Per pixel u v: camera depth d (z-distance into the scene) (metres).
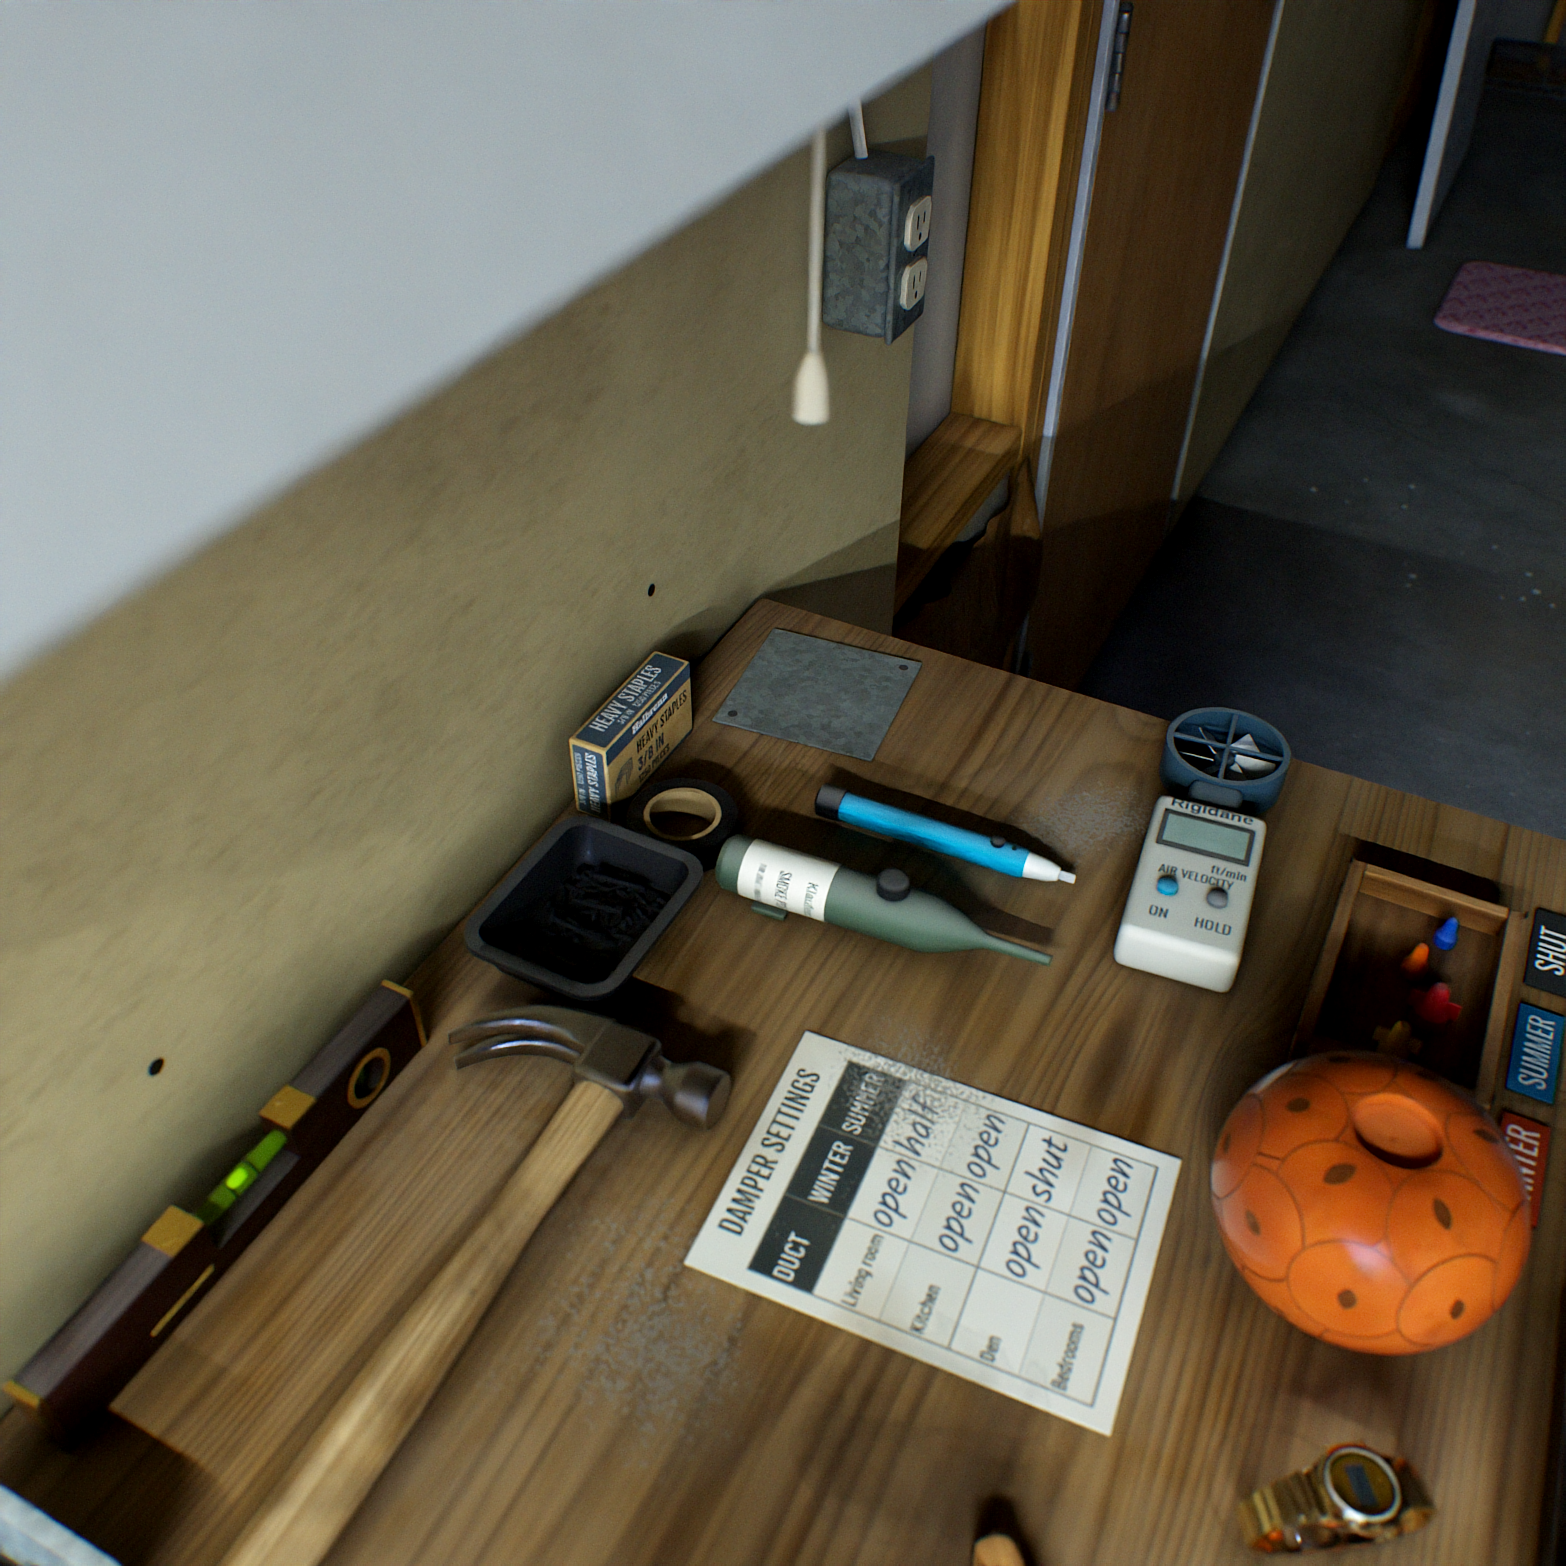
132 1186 0.625
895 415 1.172
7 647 0.138
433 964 0.769
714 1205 0.662
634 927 0.776
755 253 0.870
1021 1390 0.599
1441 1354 0.614
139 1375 0.602
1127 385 1.951
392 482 0.634
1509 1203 0.571
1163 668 2.385
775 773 0.885
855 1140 0.689
